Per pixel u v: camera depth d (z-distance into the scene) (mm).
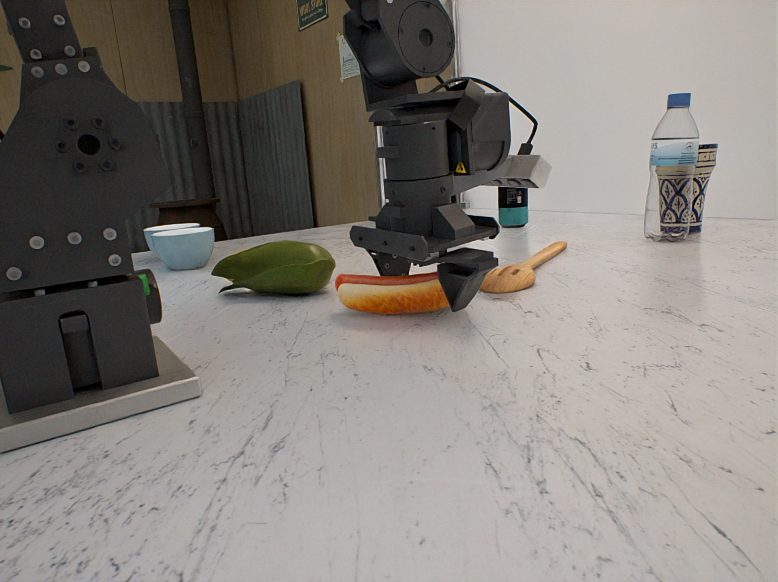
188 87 3273
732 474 235
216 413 332
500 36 1335
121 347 345
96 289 332
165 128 3708
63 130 311
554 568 189
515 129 1350
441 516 221
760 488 224
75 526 232
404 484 245
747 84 919
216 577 197
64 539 224
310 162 3310
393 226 493
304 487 248
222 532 221
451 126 474
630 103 1094
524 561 194
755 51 901
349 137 2912
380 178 1342
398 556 201
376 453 273
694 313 457
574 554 195
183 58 3236
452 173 490
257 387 368
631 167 1118
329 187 3183
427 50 439
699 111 990
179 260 836
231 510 235
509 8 1297
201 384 380
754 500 217
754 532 200
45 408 322
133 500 248
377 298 506
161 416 333
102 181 325
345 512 228
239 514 232
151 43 3612
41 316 318
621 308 486
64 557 213
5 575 206
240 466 270
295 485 250
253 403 343
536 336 428
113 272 336
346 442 286
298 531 218
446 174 476
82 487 262
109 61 3485
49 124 307
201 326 527
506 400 321
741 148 945
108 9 3441
